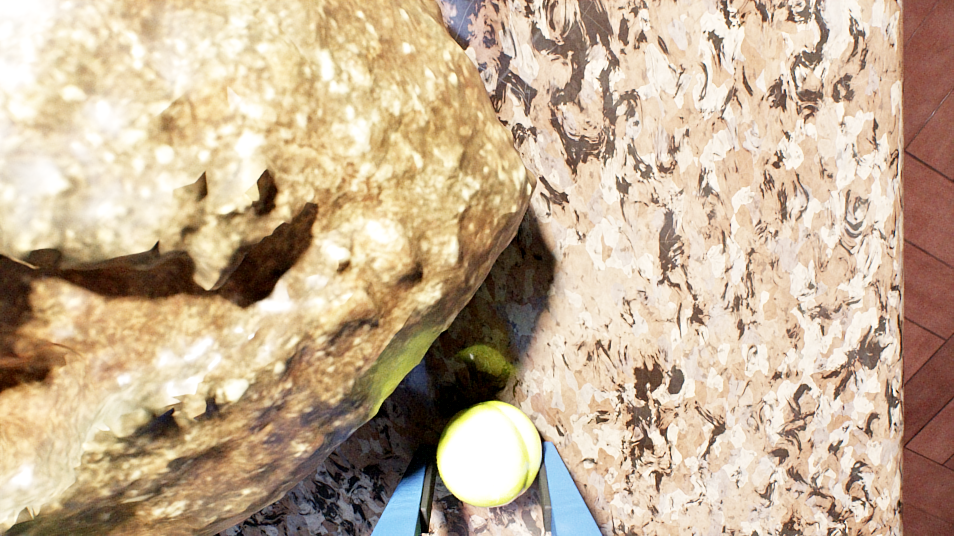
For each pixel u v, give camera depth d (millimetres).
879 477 213
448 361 185
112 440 90
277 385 101
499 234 123
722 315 181
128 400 89
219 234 84
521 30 145
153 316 92
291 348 98
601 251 171
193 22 80
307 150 89
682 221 168
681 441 202
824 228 170
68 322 88
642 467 206
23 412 94
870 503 217
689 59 149
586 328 182
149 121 77
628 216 167
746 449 204
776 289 178
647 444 202
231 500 118
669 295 178
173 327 93
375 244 100
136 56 78
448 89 107
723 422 199
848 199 166
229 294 94
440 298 116
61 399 94
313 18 87
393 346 115
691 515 217
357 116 93
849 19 146
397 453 201
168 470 100
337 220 97
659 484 210
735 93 153
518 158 123
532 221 167
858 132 158
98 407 90
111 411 87
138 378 92
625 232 169
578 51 148
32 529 95
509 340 183
